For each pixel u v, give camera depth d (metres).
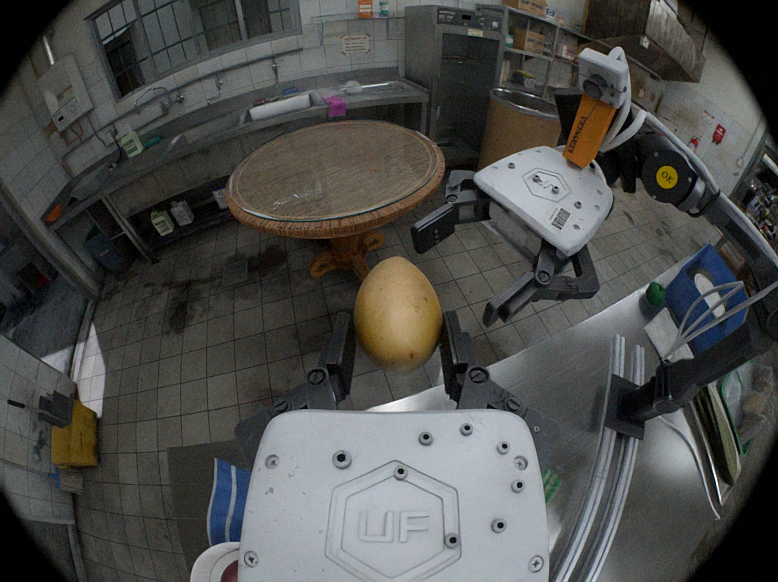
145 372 1.352
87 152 1.319
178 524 0.335
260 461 0.078
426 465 0.074
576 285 0.158
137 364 1.382
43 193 1.043
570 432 0.433
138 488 0.921
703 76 1.235
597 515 0.316
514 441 0.077
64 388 1.100
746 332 0.144
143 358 1.409
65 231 1.355
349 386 0.147
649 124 2.139
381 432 0.085
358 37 1.553
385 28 1.530
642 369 0.455
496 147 1.671
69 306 1.694
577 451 0.407
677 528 0.216
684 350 0.482
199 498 0.378
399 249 1.853
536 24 1.489
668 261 1.748
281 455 0.079
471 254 1.810
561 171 0.181
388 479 0.072
